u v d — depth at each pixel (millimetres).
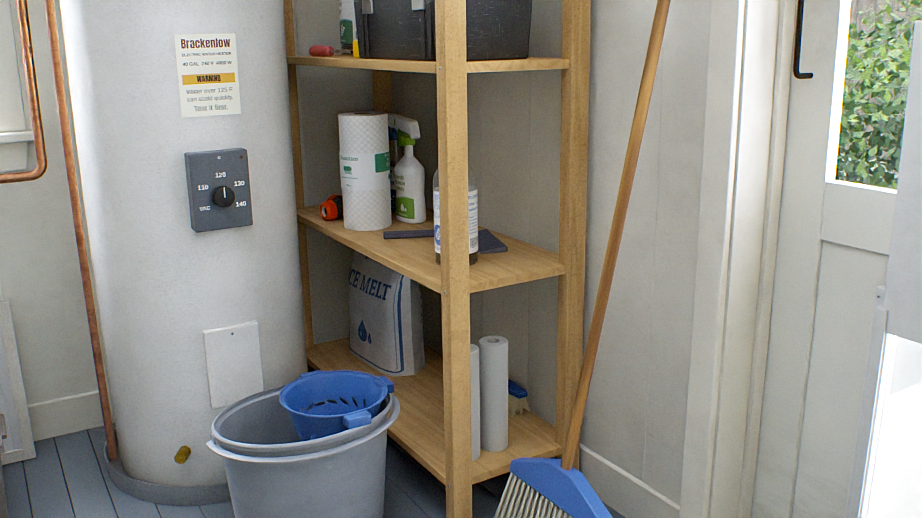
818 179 1345
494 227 2020
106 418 1815
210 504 1796
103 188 1668
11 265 1974
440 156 1491
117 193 1654
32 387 2060
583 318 1770
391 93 2337
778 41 1335
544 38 1740
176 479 1809
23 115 1903
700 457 1502
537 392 1965
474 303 2158
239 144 1682
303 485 1554
